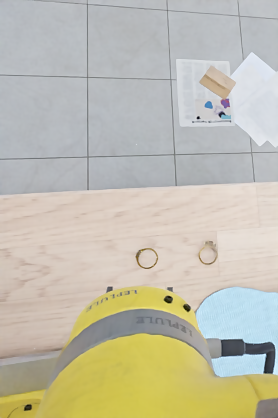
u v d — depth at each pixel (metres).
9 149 1.136
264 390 0.124
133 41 1.311
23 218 0.312
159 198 0.344
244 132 1.350
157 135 1.264
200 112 1.320
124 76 1.276
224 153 1.314
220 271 0.345
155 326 0.154
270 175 1.342
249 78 1.399
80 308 0.309
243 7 1.457
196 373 0.136
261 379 0.132
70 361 0.142
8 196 0.313
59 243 0.315
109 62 1.273
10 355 0.290
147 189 0.343
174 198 0.348
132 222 0.334
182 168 1.263
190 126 1.299
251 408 0.115
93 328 0.156
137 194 0.340
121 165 1.213
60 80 1.218
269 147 1.363
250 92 1.388
